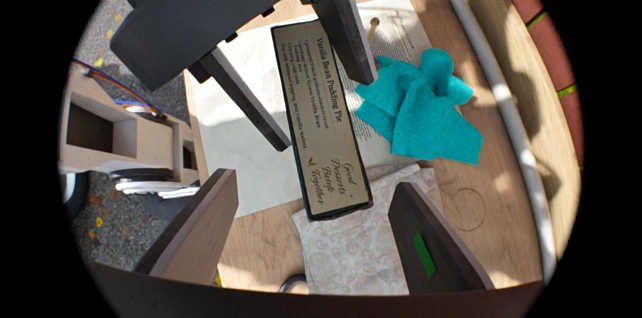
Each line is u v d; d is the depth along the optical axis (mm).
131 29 62
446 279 57
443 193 346
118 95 1199
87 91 310
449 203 343
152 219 1085
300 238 325
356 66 122
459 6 388
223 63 88
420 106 336
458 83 337
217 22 71
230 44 383
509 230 337
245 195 339
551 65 304
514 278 323
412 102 346
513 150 361
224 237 88
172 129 559
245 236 329
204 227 68
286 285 309
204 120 358
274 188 341
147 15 62
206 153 349
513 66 362
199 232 65
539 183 326
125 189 464
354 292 294
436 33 397
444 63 356
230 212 94
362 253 312
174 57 71
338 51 129
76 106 320
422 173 343
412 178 323
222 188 83
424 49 389
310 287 302
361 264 309
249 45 383
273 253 326
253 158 349
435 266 63
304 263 319
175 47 69
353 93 371
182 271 55
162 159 496
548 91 308
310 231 321
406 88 346
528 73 336
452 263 58
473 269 55
